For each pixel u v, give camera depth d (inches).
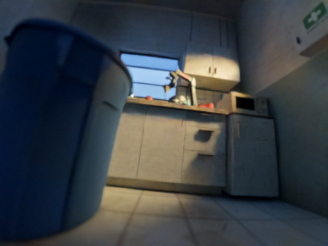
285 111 45.67
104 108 23.14
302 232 22.18
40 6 57.77
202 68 63.19
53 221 15.72
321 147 32.54
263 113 50.36
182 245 17.96
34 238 13.98
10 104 14.91
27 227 13.69
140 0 84.41
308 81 37.80
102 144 23.26
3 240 11.99
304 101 38.77
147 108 48.09
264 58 58.99
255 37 66.75
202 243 18.74
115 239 17.58
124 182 43.87
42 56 16.41
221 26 89.20
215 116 49.44
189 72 62.02
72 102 18.52
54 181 16.29
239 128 44.15
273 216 29.59
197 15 89.97
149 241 18.13
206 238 20.07
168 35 83.16
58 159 16.84
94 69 20.63
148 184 44.33
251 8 71.49
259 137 45.60
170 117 47.94
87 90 20.22
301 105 39.69
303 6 39.25
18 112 14.98
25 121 14.78
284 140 44.85
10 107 14.85
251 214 30.41
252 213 31.03
